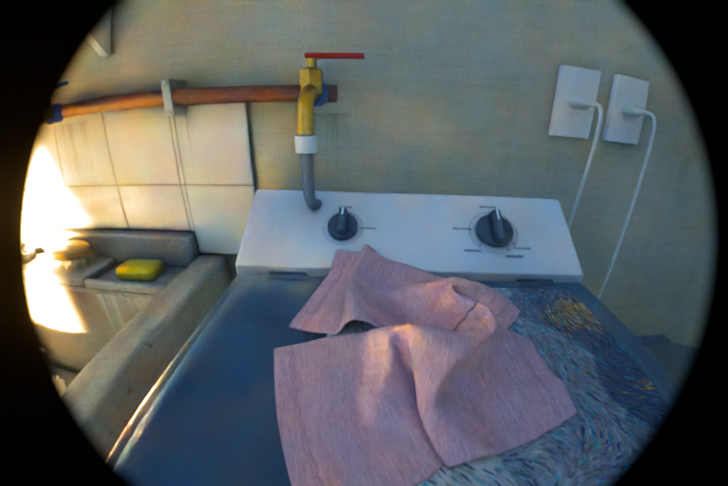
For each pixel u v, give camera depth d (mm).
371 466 177
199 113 506
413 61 475
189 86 493
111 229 610
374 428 201
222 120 511
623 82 461
